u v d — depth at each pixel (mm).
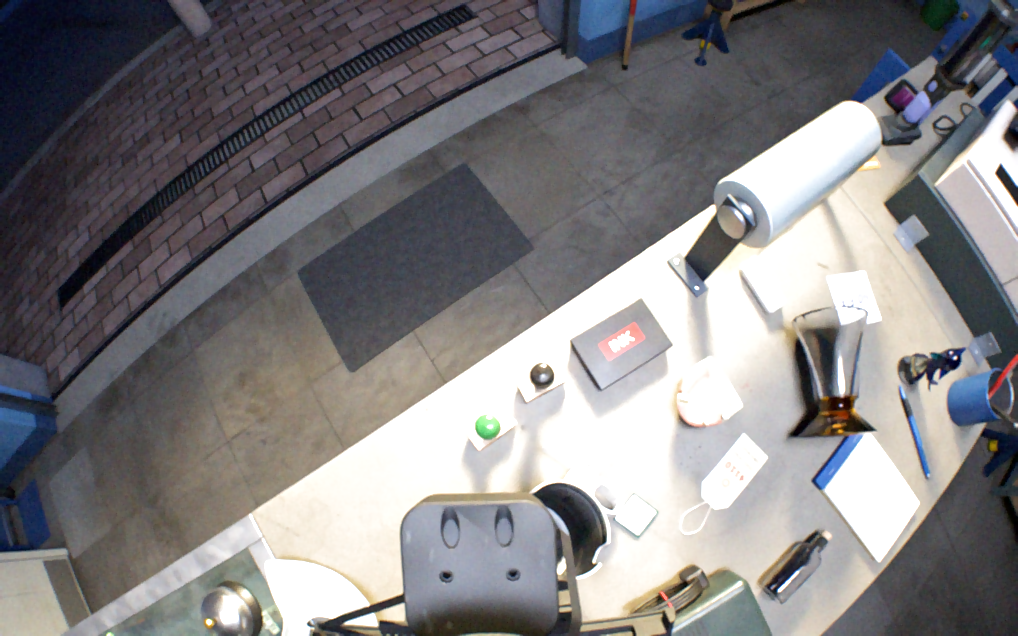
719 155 1676
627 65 1785
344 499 489
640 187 1636
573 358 531
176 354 1498
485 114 1750
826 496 466
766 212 394
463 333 1496
